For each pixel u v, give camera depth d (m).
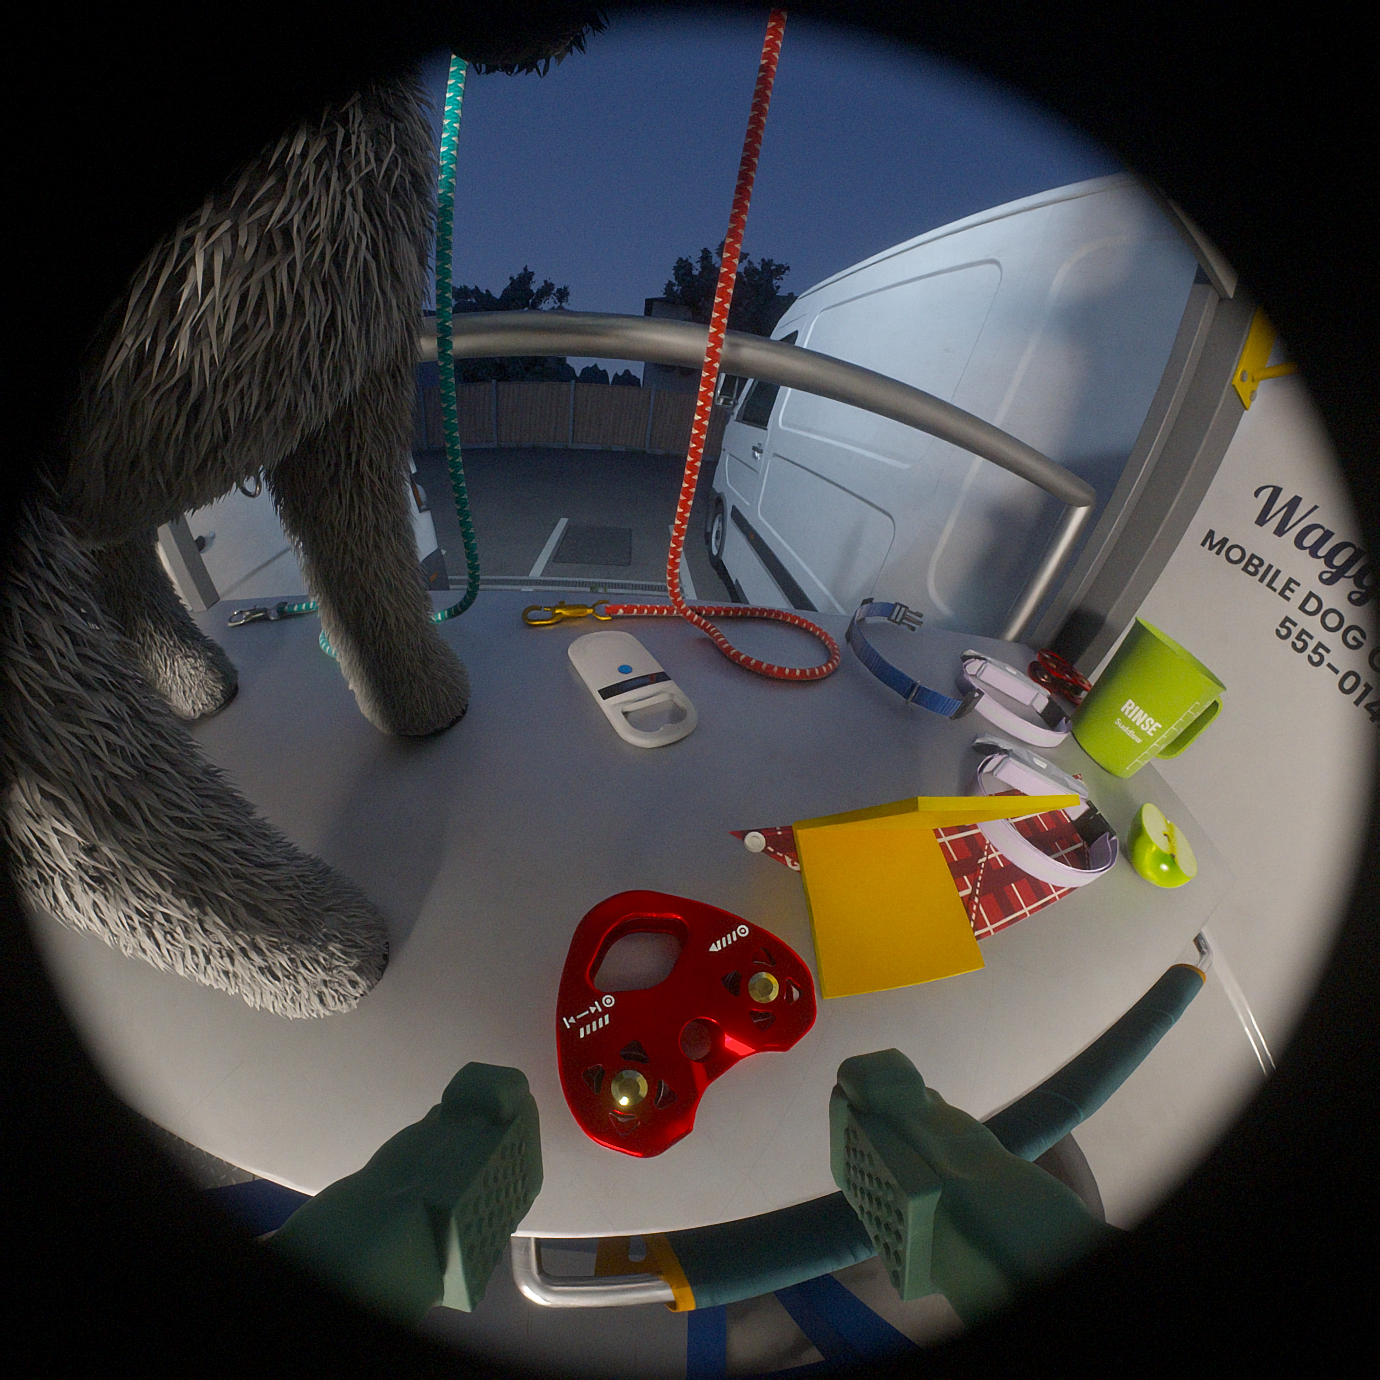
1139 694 0.255
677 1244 0.089
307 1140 0.062
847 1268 0.292
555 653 0.312
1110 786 0.283
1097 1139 0.277
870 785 0.252
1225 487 0.267
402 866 0.164
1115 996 0.132
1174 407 0.218
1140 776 0.303
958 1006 0.142
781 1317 0.222
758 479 2.513
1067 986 0.143
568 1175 0.083
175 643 0.159
